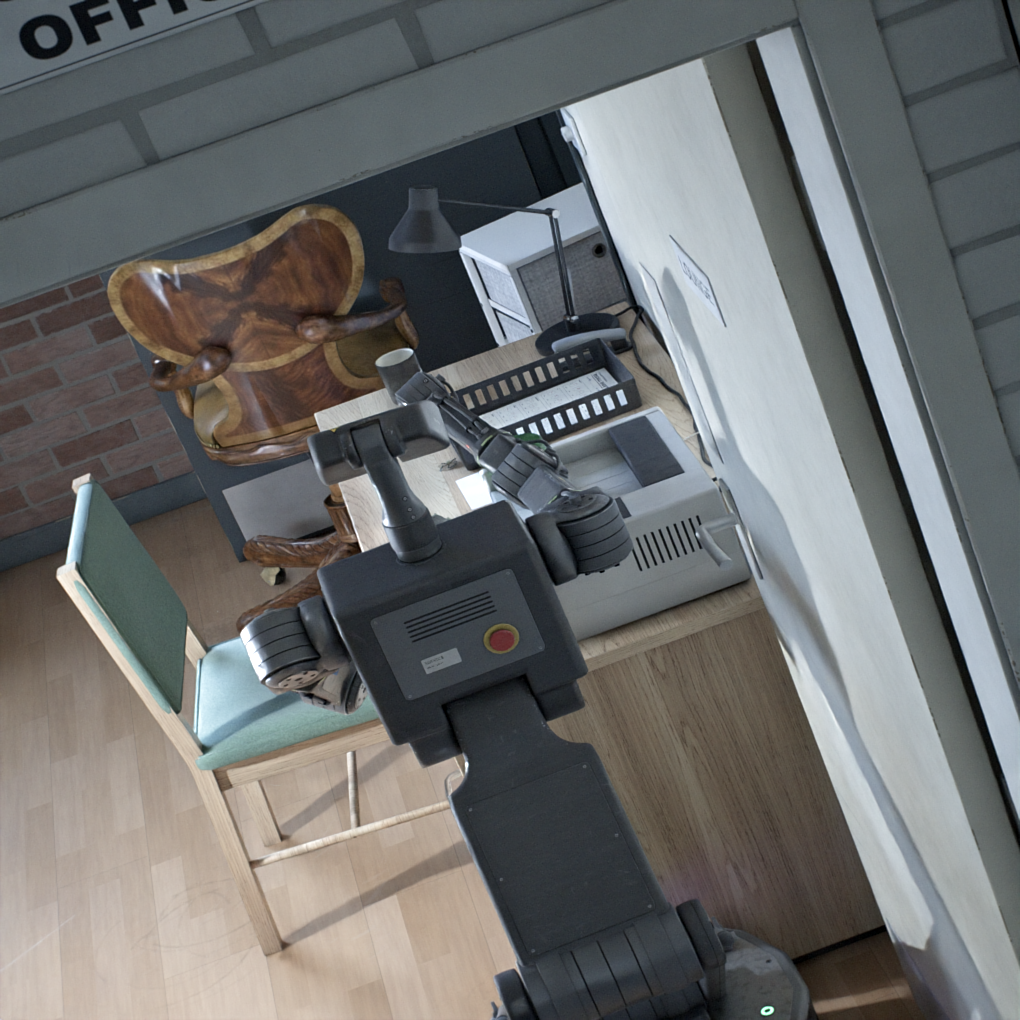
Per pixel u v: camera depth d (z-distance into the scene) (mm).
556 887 3383
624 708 3942
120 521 4725
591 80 2032
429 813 4645
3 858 5387
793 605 3356
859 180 2110
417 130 2022
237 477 6251
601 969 3327
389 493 3366
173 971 4796
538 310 5469
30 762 5746
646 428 4130
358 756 5310
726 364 2984
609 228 5083
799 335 2407
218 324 5470
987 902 2793
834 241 2257
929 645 2575
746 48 2280
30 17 1938
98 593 4390
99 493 4688
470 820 3427
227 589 6250
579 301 5501
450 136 2029
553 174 6144
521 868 3397
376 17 1996
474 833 3421
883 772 3189
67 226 2002
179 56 1979
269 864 5034
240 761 4561
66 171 1999
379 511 4606
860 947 4221
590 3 2020
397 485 3363
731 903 4132
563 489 3584
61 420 6655
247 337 5492
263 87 2001
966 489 2250
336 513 5846
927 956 3592
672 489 3899
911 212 2130
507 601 3399
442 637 3401
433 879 4803
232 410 5618
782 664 3962
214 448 5710
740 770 4029
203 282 5403
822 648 3252
